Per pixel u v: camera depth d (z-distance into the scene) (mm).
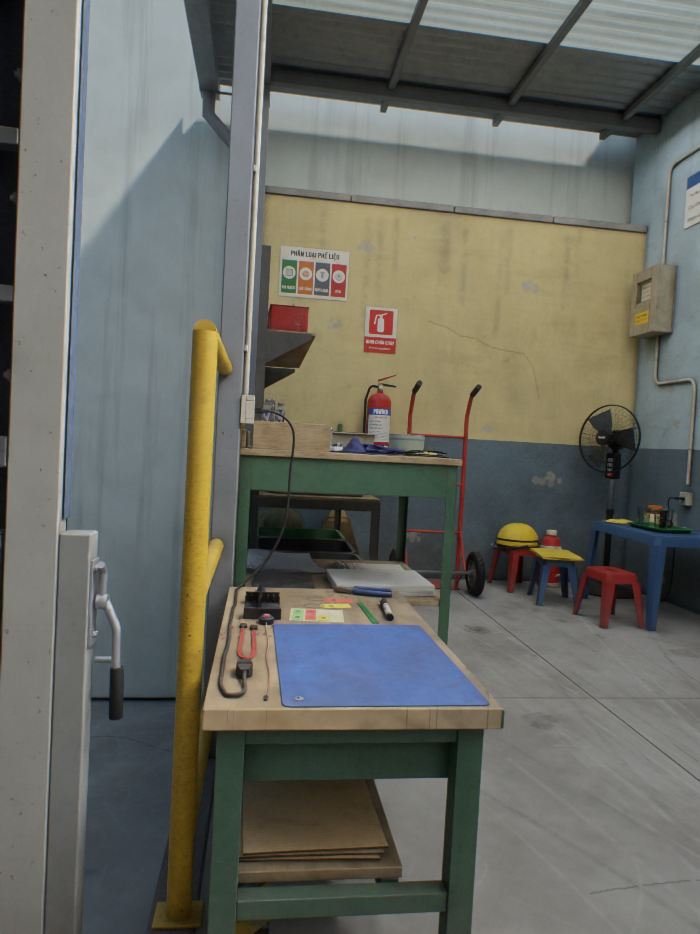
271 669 1051
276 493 2471
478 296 4037
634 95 3833
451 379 4037
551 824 1434
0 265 952
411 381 4004
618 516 4225
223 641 1181
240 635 1213
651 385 4033
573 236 4103
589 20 3210
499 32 3324
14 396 916
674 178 3905
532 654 2640
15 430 918
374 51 3544
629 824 1450
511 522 4129
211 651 1635
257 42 1587
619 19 3175
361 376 3961
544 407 4126
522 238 4059
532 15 3184
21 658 932
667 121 4004
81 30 923
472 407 4063
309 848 1007
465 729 958
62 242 916
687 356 3702
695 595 3534
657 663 2612
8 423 966
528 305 4083
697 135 3711
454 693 985
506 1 3093
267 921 1099
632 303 4058
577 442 4165
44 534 929
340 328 3931
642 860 1323
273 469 1716
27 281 912
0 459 918
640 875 1275
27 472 923
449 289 4011
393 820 1416
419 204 3948
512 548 3804
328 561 2302
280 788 1177
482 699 968
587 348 4147
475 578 3620
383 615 1423
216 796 913
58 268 916
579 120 3998
